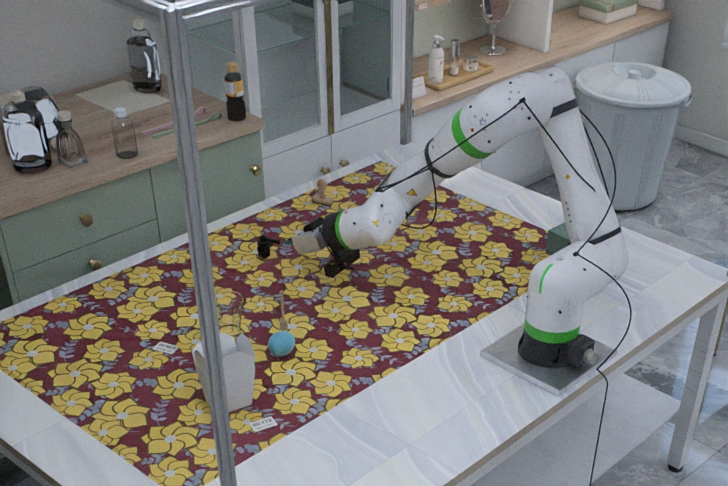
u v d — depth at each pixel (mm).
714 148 5369
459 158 2458
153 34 3559
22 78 3299
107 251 3119
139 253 2955
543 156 4874
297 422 2399
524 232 3127
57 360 2549
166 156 3089
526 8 4553
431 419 2427
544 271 2438
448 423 2418
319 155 3865
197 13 1263
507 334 2675
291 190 3284
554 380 2530
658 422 3249
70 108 3300
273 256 2967
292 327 2695
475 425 2415
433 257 2995
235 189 3365
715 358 3952
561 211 3241
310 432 2375
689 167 5229
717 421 3656
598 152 4670
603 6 4874
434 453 2334
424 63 4444
